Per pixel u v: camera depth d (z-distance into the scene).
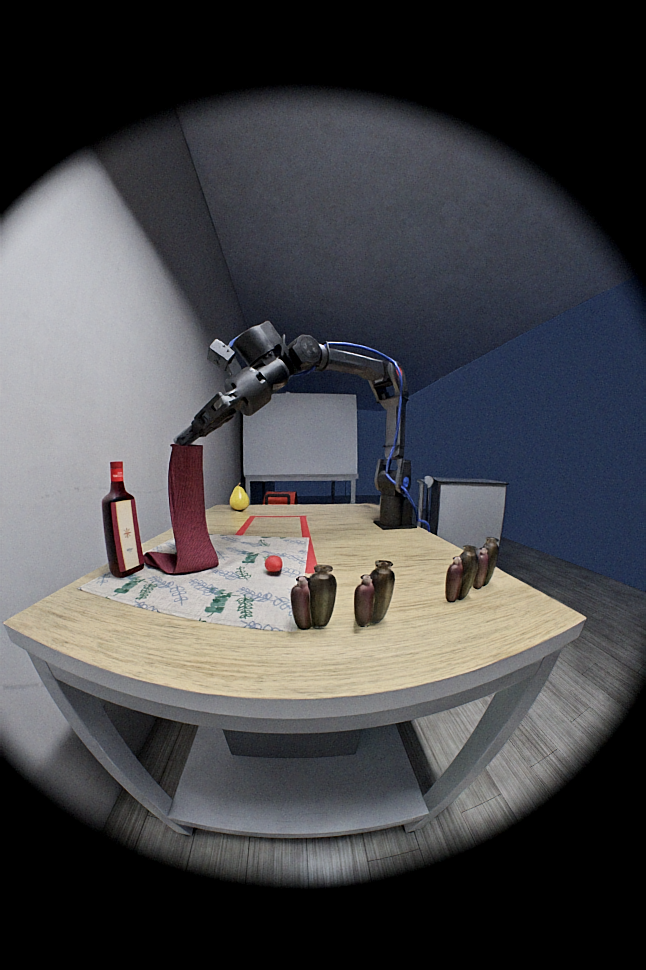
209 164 0.597
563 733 0.308
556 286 1.044
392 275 1.571
